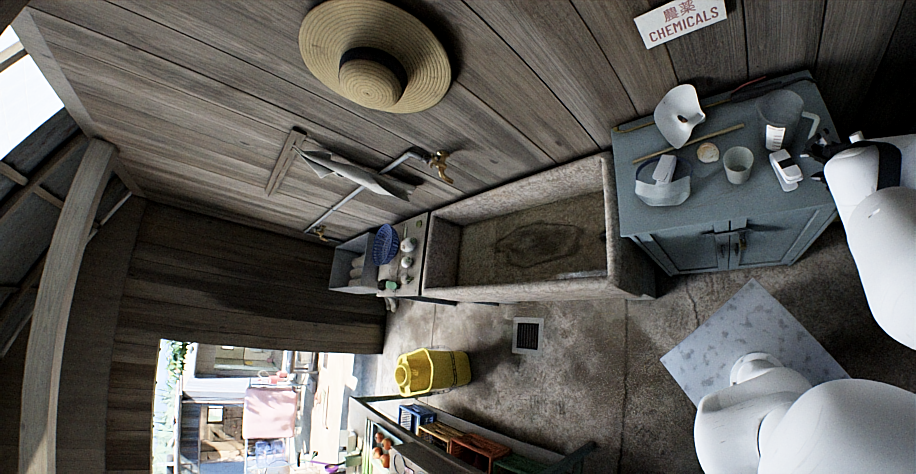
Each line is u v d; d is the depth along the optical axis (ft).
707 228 2.499
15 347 2.928
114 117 2.541
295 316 8.612
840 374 1.287
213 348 19.876
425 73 2.403
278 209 6.287
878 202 0.500
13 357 2.860
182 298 6.193
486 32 2.069
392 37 2.005
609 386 5.014
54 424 2.162
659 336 4.628
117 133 2.871
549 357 6.026
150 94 2.317
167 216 6.027
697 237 2.769
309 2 1.709
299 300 8.793
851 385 0.361
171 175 4.395
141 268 5.444
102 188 3.099
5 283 2.433
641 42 1.968
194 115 2.821
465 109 3.019
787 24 1.446
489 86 2.676
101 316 4.581
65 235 2.557
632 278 3.414
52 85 1.743
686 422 3.965
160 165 3.962
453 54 2.288
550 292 3.744
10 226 2.189
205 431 22.842
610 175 3.330
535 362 6.230
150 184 4.729
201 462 13.998
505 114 3.076
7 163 1.725
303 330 8.759
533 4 1.794
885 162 0.649
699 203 2.273
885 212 0.455
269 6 1.677
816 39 1.457
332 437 13.048
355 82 2.104
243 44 1.988
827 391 0.387
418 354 7.237
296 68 2.364
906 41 1.096
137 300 5.295
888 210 0.449
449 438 5.952
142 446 4.729
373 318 10.764
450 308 8.581
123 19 1.393
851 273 2.791
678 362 2.088
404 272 6.078
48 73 1.576
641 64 2.183
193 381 16.510
